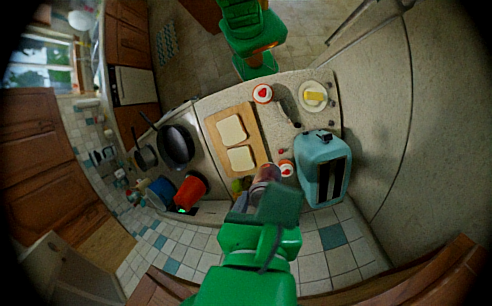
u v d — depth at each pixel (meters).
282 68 1.006
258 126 0.426
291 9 0.585
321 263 0.216
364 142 0.273
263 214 0.050
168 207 0.582
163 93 1.234
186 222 0.535
